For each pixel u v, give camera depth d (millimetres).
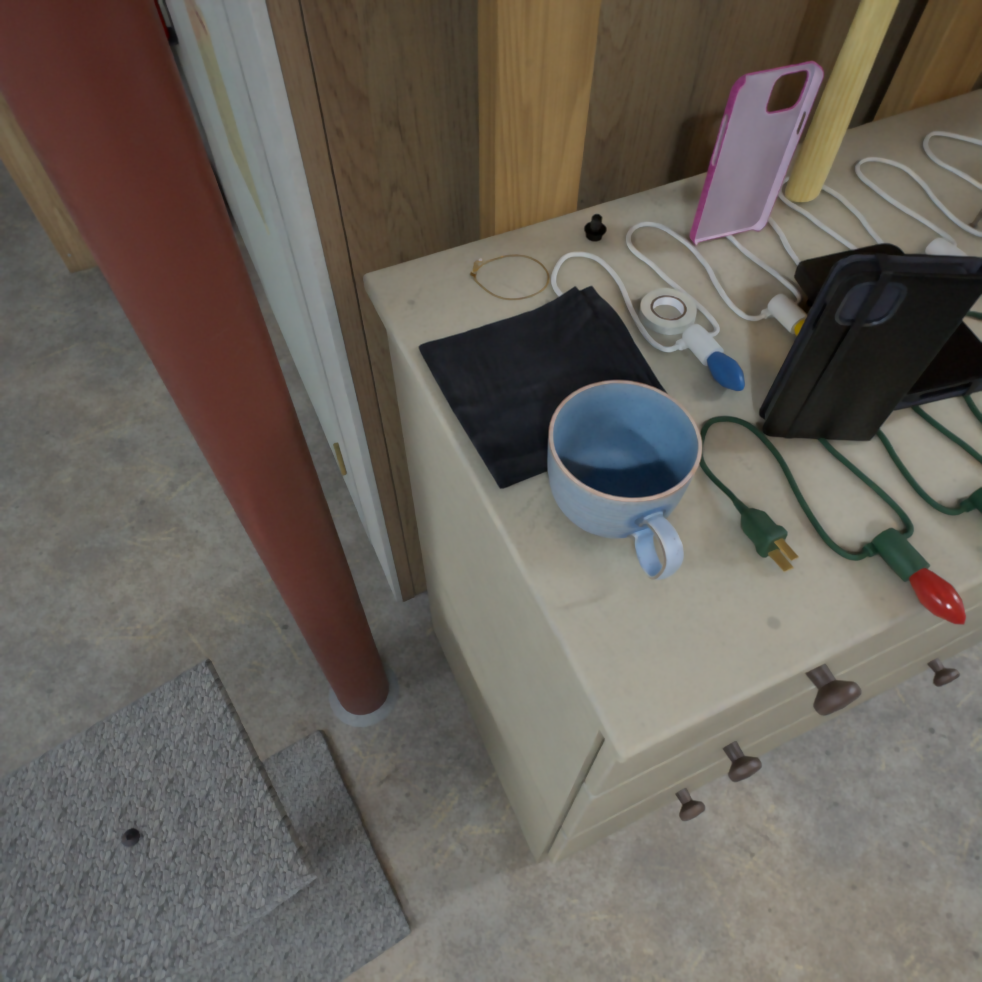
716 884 1127
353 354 831
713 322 612
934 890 1125
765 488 525
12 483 1535
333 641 978
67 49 353
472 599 813
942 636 857
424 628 1356
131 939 666
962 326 556
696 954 1078
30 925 673
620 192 813
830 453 542
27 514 1493
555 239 678
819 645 460
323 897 1101
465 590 836
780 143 610
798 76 795
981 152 753
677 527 507
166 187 425
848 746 1242
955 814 1184
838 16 756
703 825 1173
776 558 485
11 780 741
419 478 860
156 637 1346
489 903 1112
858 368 483
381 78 604
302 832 1149
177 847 707
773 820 1177
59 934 669
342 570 876
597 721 443
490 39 559
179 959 658
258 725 1258
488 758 1228
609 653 456
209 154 1992
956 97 810
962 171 735
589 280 647
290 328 1388
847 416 523
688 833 1166
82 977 651
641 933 1092
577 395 476
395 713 1270
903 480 529
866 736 1251
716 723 604
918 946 1086
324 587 856
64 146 391
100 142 390
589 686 445
